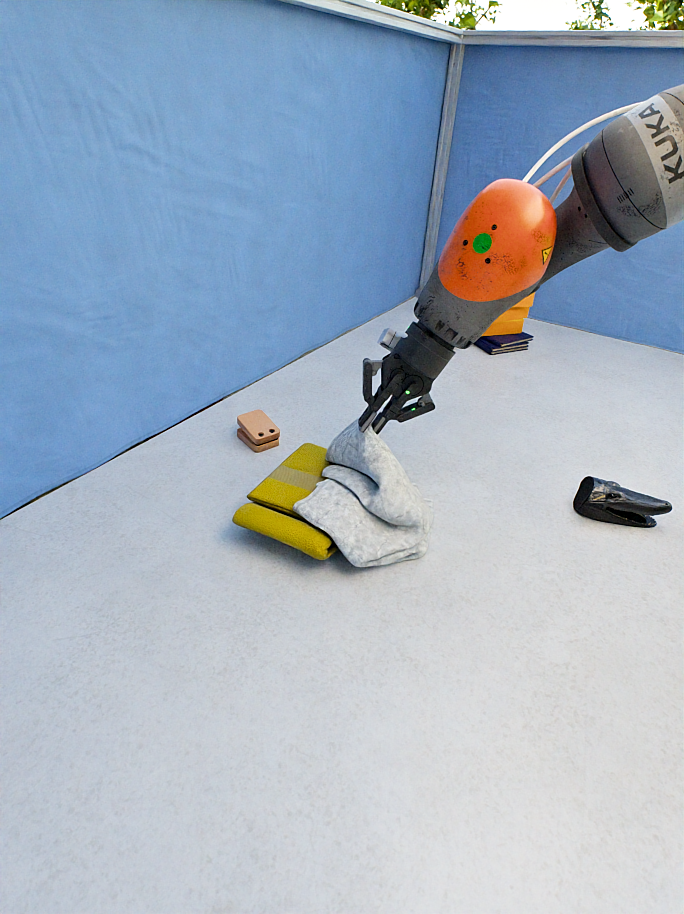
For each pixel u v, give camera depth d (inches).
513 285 25.71
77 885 17.87
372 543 29.50
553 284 64.28
